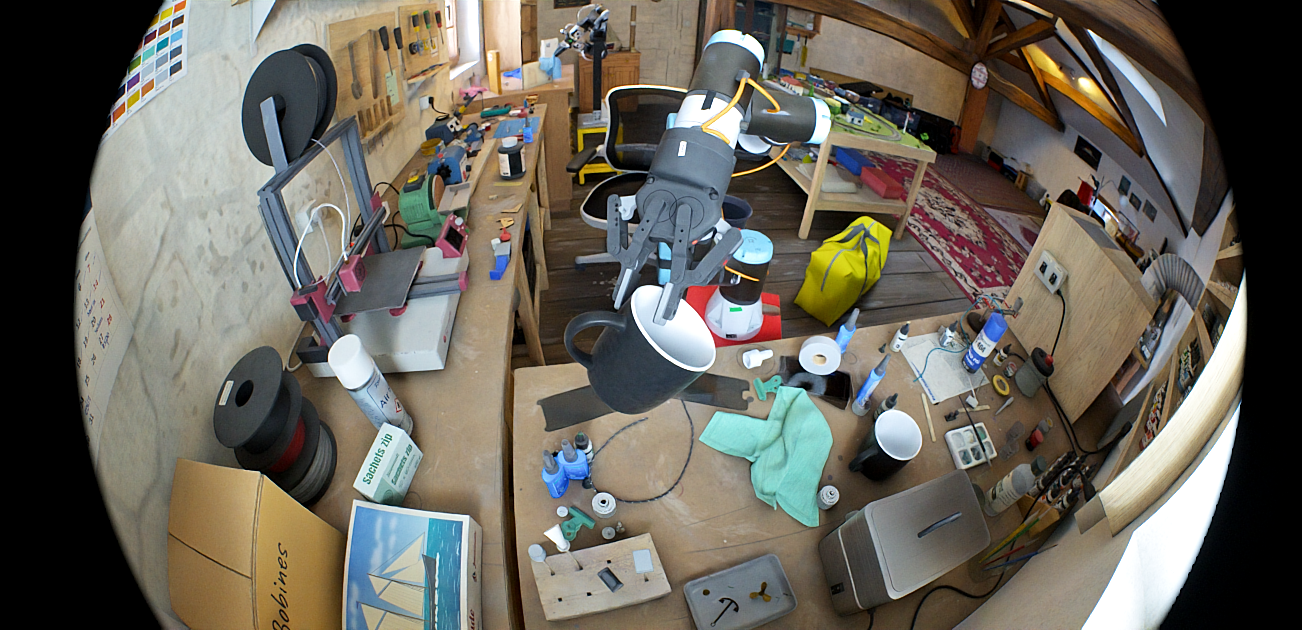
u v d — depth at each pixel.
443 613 0.330
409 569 0.361
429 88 1.557
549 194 2.515
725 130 0.344
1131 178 2.300
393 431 0.488
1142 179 1.942
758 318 0.849
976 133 5.636
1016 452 0.561
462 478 0.527
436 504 0.489
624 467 0.571
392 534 0.389
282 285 0.626
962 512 0.355
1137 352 0.847
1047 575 0.244
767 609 0.415
